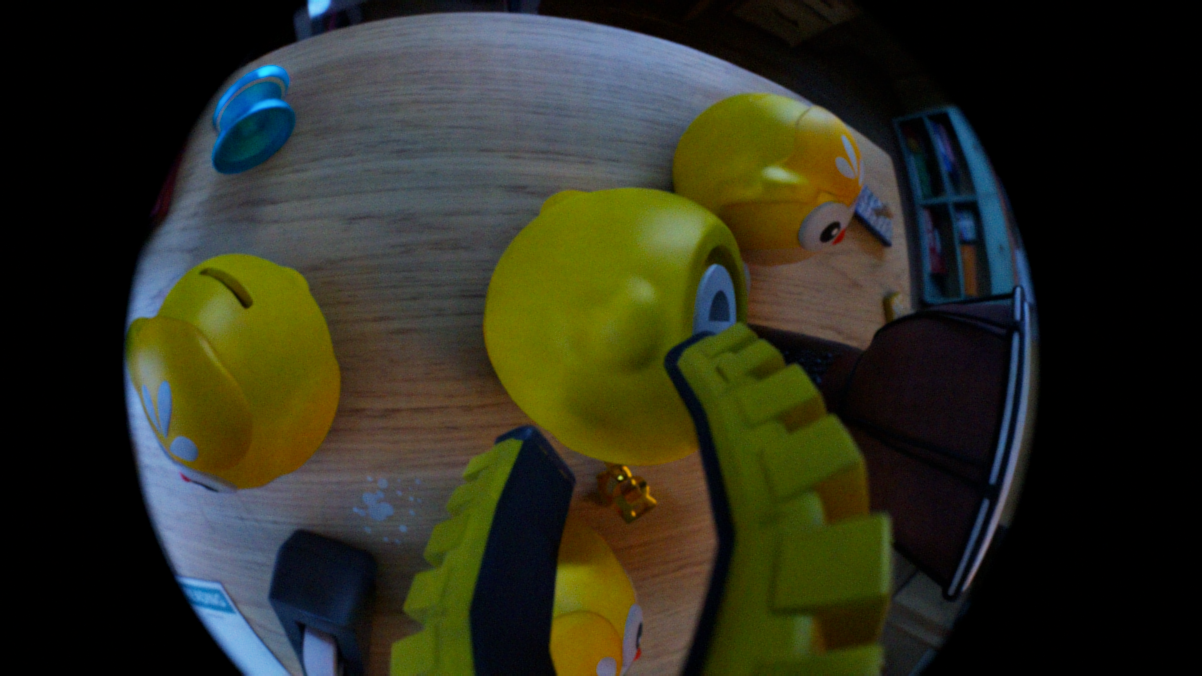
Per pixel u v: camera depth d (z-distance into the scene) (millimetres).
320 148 156
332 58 144
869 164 288
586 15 878
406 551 197
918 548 69
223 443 81
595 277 104
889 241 287
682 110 218
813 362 137
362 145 164
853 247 282
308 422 124
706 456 53
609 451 131
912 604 1802
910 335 86
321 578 145
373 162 168
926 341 78
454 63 171
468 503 78
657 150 216
